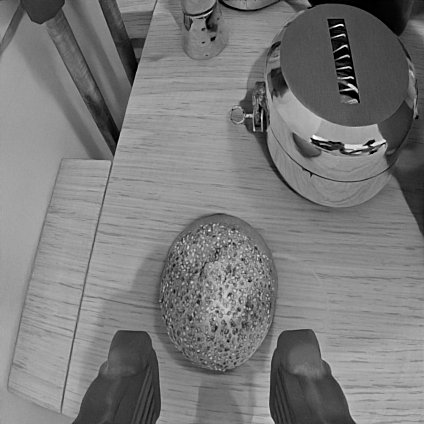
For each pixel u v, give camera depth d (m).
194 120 0.281
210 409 0.205
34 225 0.262
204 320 0.191
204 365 0.200
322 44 0.204
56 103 0.280
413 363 0.194
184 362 0.218
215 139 0.272
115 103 0.386
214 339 0.190
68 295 0.245
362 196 0.217
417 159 0.241
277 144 0.221
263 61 0.293
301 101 0.191
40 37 0.250
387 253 0.221
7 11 0.205
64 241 0.261
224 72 0.295
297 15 0.217
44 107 0.264
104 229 0.259
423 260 0.215
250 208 0.248
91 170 0.280
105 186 0.274
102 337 0.231
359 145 0.182
